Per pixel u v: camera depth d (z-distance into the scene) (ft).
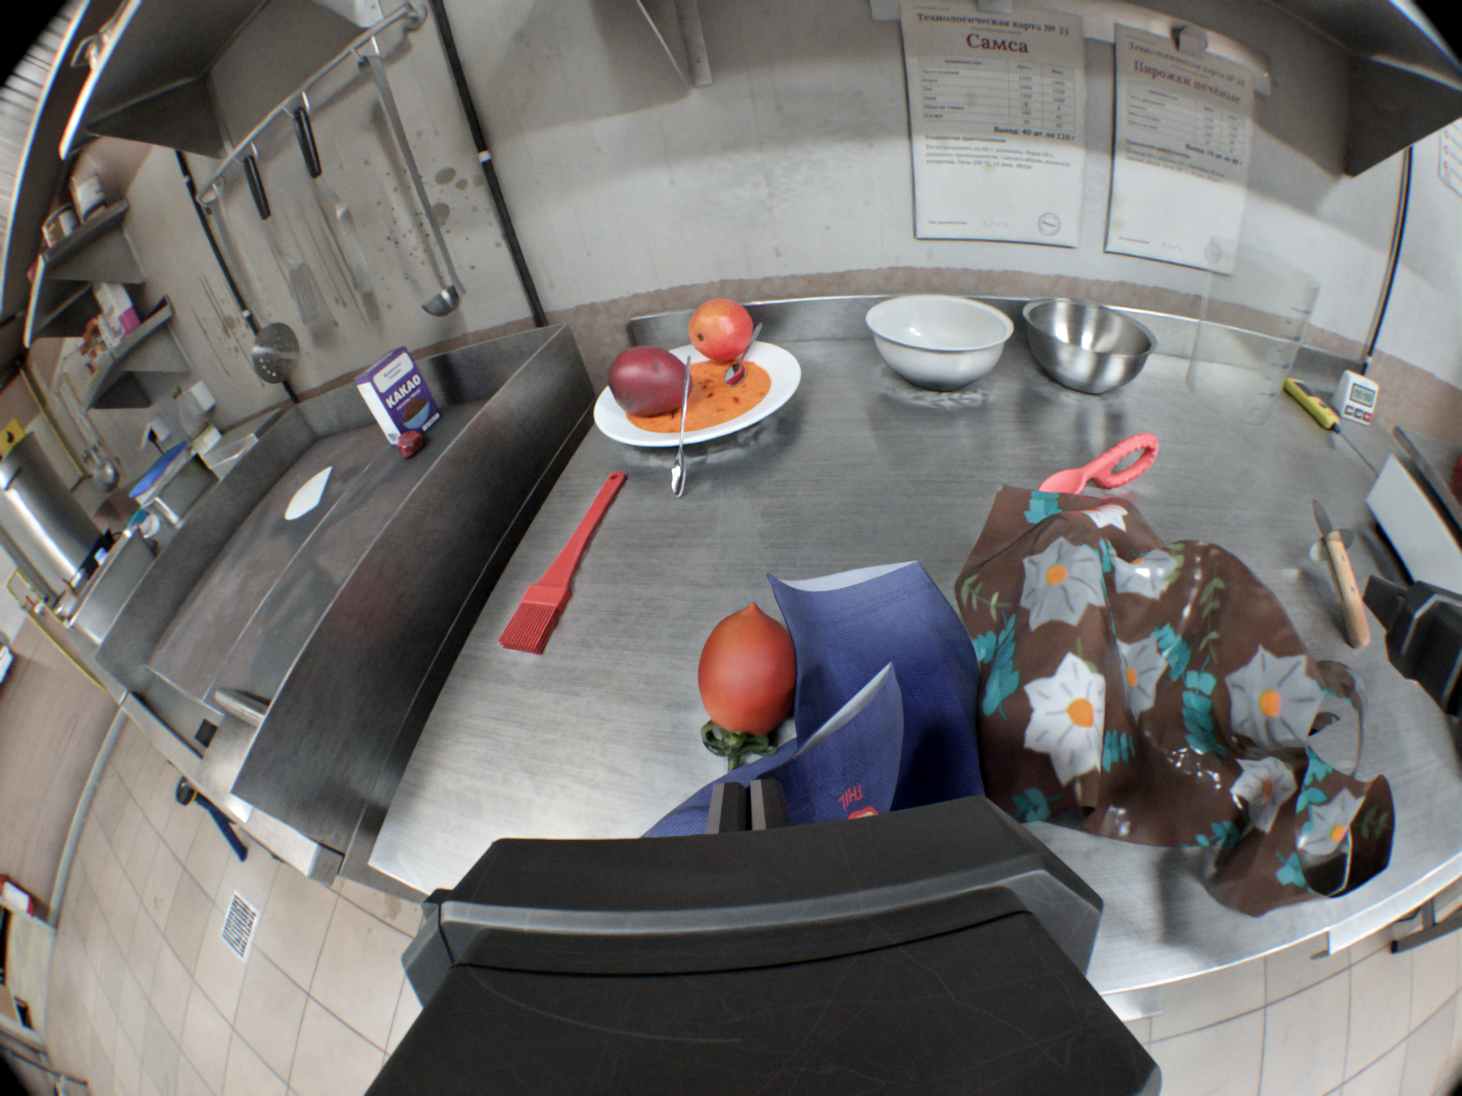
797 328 2.093
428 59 1.261
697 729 1.013
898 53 1.202
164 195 1.442
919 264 1.824
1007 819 0.242
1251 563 0.983
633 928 0.196
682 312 2.116
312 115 1.358
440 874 0.854
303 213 1.784
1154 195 1.291
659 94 1.443
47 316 1.344
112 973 1.952
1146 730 0.797
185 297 2.115
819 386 1.834
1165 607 0.775
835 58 1.262
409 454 2.098
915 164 1.509
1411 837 0.379
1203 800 0.676
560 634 1.241
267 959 2.744
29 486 1.700
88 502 4.536
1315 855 0.507
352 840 1.013
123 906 2.752
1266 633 0.561
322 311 2.041
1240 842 0.555
